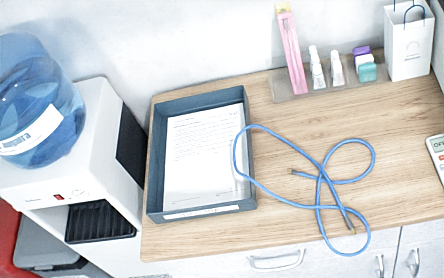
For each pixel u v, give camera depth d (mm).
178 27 1119
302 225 956
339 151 1031
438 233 1008
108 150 1151
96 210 1379
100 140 1117
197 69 1244
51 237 1579
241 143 1114
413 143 985
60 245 1549
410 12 1003
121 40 1148
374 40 1162
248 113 1145
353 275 1226
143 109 1378
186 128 1192
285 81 1196
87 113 1142
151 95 1327
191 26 1118
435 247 1085
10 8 1041
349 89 1121
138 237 1319
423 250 1096
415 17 1015
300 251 1033
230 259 1081
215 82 1267
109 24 1103
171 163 1141
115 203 1151
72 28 1107
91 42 1149
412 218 890
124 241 1343
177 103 1209
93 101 1162
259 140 1113
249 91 1212
